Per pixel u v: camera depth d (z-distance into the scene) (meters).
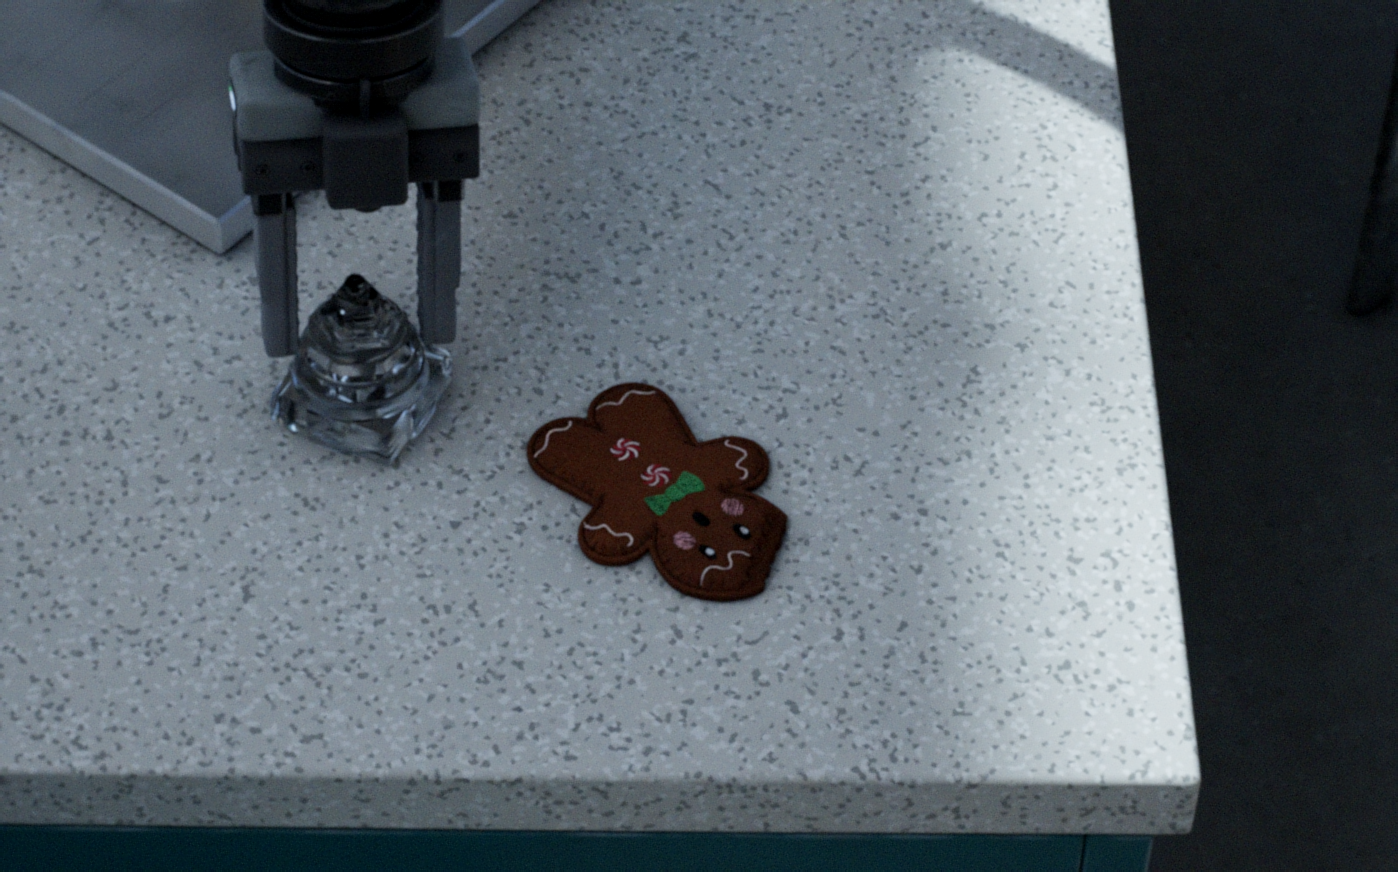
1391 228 2.628
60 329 1.363
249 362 1.354
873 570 1.296
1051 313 1.379
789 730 1.250
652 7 1.485
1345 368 2.646
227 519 1.305
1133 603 1.289
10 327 1.363
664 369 1.356
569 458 1.320
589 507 1.312
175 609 1.277
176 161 1.396
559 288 1.382
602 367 1.356
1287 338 2.664
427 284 1.305
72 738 1.240
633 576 1.292
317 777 1.235
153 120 1.410
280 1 1.257
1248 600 2.504
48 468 1.318
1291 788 2.401
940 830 1.257
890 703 1.258
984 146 1.437
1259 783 2.403
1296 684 2.457
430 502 1.312
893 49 1.472
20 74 1.425
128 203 1.406
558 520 1.308
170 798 1.242
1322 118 2.816
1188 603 2.501
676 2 1.488
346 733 1.244
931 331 1.372
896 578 1.294
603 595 1.286
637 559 1.295
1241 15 2.891
